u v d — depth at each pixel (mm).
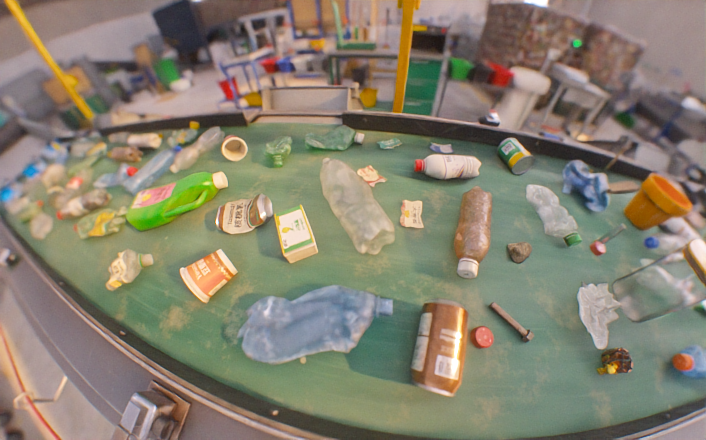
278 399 220
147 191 403
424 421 200
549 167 523
